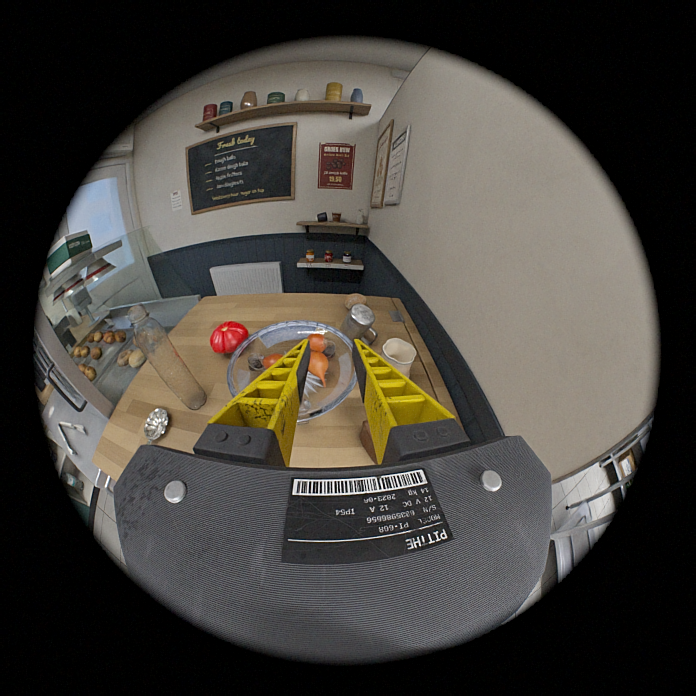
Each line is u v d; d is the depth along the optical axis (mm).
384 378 106
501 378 250
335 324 558
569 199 81
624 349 54
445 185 344
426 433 54
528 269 184
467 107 147
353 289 1924
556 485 743
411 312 644
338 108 681
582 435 95
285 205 1292
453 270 382
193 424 279
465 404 342
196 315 552
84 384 155
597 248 69
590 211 59
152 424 248
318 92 584
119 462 164
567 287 125
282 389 86
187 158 755
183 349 422
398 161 600
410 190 555
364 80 500
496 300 260
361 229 1494
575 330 120
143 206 901
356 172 1133
